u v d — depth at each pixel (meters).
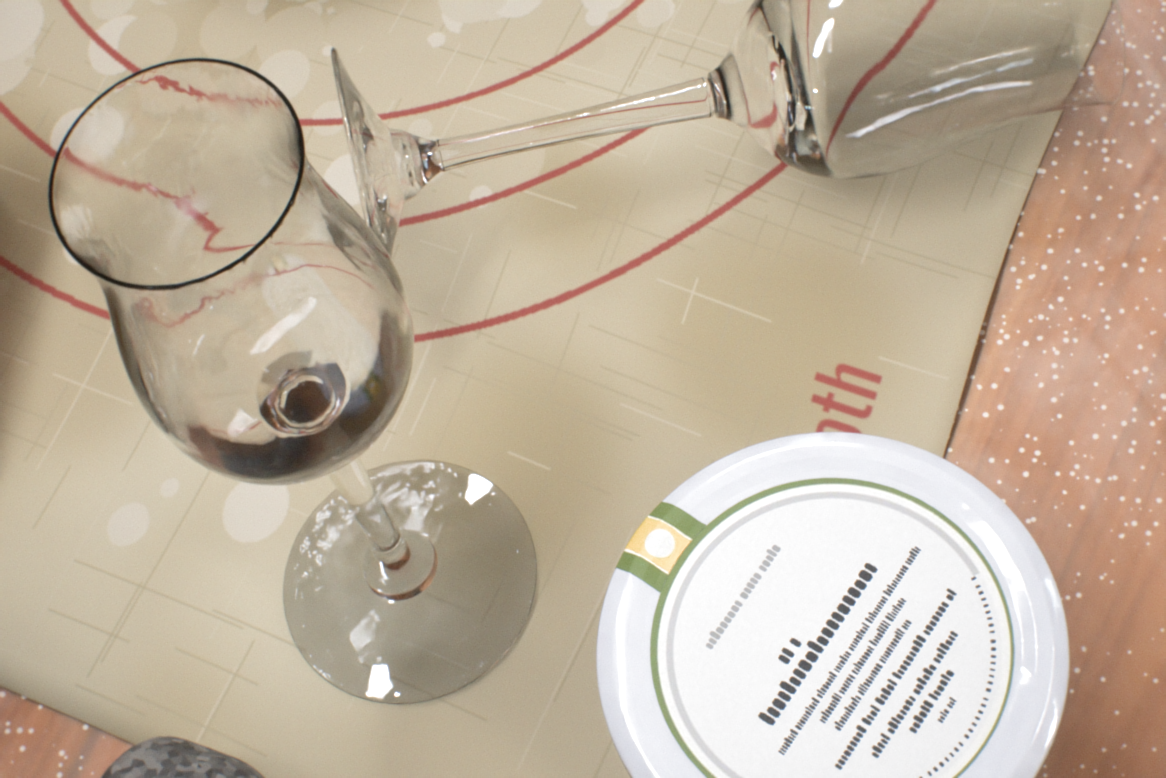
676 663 0.434
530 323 0.550
